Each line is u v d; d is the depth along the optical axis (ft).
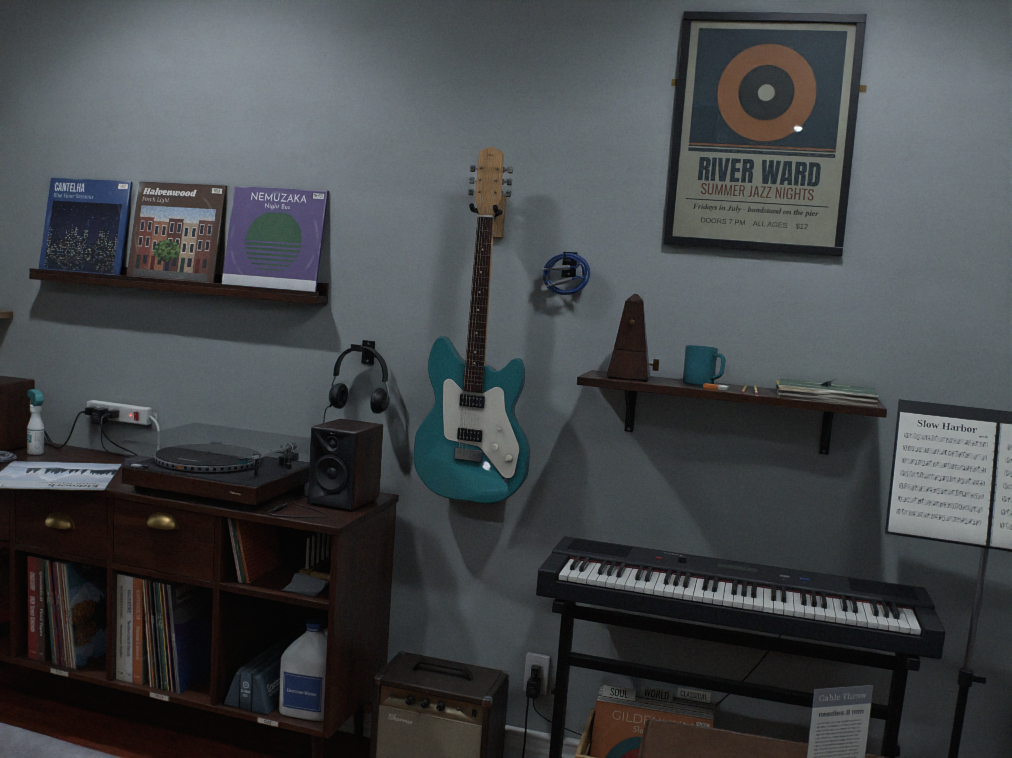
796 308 8.077
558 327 8.655
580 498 8.750
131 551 8.459
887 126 7.742
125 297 9.876
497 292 8.779
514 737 9.128
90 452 9.836
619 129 8.338
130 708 9.618
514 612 9.030
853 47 7.727
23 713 9.302
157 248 9.564
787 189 7.977
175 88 9.489
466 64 8.655
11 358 10.358
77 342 10.095
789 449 8.203
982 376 7.725
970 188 7.615
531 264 8.667
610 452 8.633
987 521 6.968
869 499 8.060
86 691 9.894
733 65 7.999
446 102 8.740
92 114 9.783
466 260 8.831
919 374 7.857
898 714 7.379
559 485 8.792
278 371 9.467
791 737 8.428
